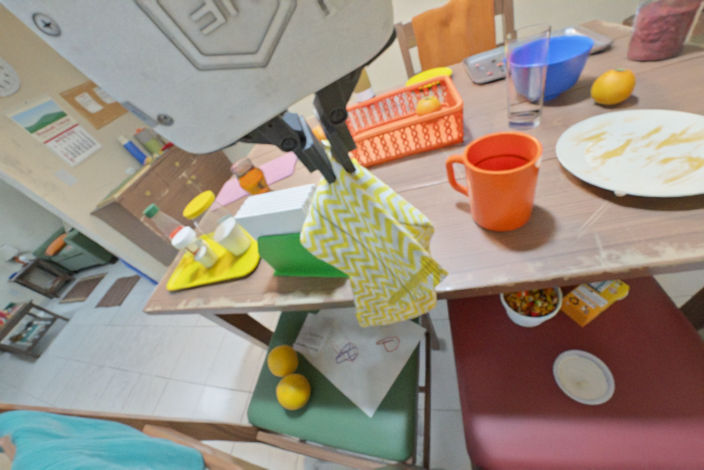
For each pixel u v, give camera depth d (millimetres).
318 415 508
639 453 297
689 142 265
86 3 52
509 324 480
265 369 634
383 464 436
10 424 212
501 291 275
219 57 72
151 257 1933
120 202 1471
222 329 1444
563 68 377
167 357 1468
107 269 3004
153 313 520
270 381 604
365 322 287
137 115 79
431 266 141
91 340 1991
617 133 319
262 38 73
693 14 339
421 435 762
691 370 324
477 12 789
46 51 1443
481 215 304
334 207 184
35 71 1385
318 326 659
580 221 270
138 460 215
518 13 1382
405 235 145
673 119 286
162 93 75
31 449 174
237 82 81
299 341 650
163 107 79
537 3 1331
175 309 475
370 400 489
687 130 272
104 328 2033
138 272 1990
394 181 464
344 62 88
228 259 507
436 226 355
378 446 432
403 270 165
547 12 1353
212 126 91
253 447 929
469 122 499
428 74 753
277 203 317
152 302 529
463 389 445
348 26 78
